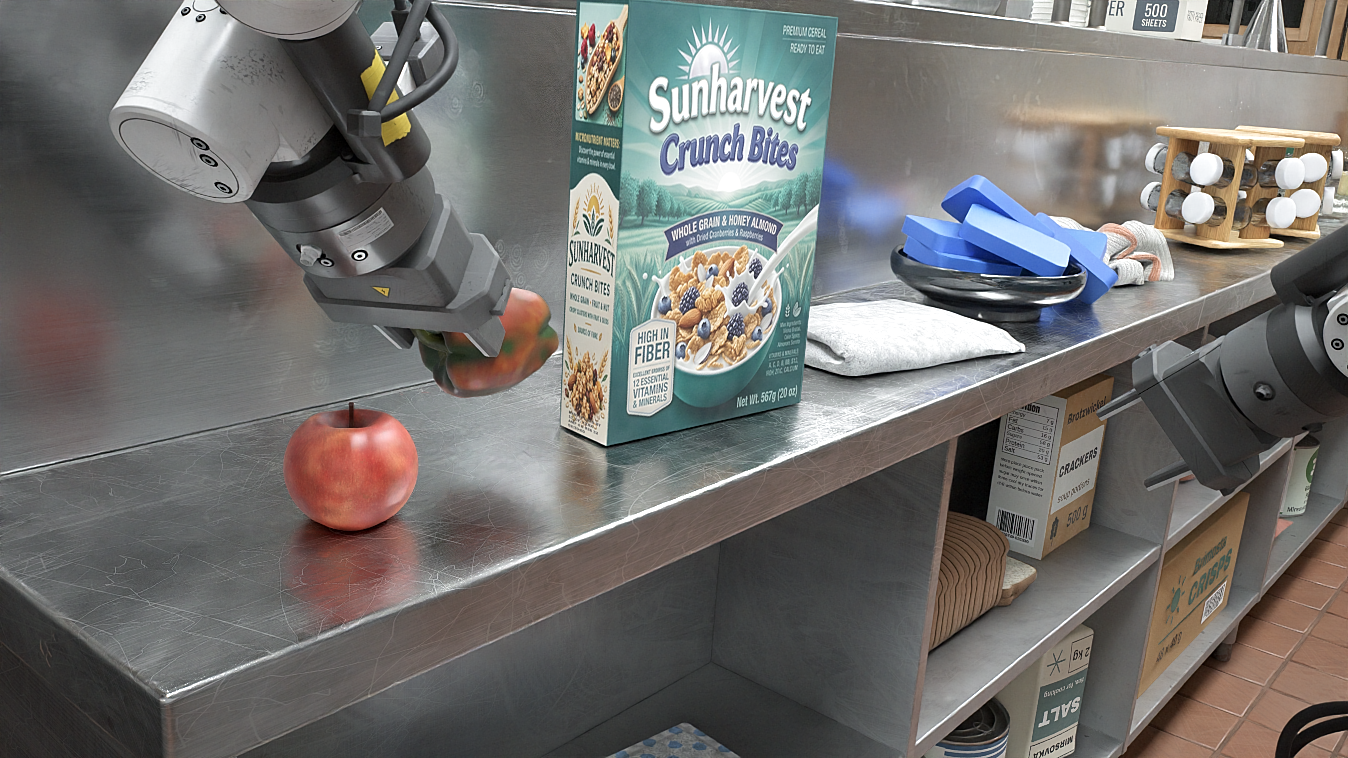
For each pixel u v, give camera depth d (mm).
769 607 1283
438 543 660
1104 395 1739
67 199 703
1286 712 2329
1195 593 2126
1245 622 2698
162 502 689
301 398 860
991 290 1257
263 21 461
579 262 821
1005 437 1687
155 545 634
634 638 1229
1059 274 1285
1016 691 1738
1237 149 1880
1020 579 1561
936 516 1131
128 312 747
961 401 1037
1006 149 1656
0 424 703
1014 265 1336
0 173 672
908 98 1421
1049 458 1649
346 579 611
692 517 763
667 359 846
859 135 1356
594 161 794
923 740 1231
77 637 544
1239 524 2284
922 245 1316
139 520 663
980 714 1585
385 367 912
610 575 711
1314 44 4950
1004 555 1491
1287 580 2938
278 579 606
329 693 565
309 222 585
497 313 690
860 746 1207
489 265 682
